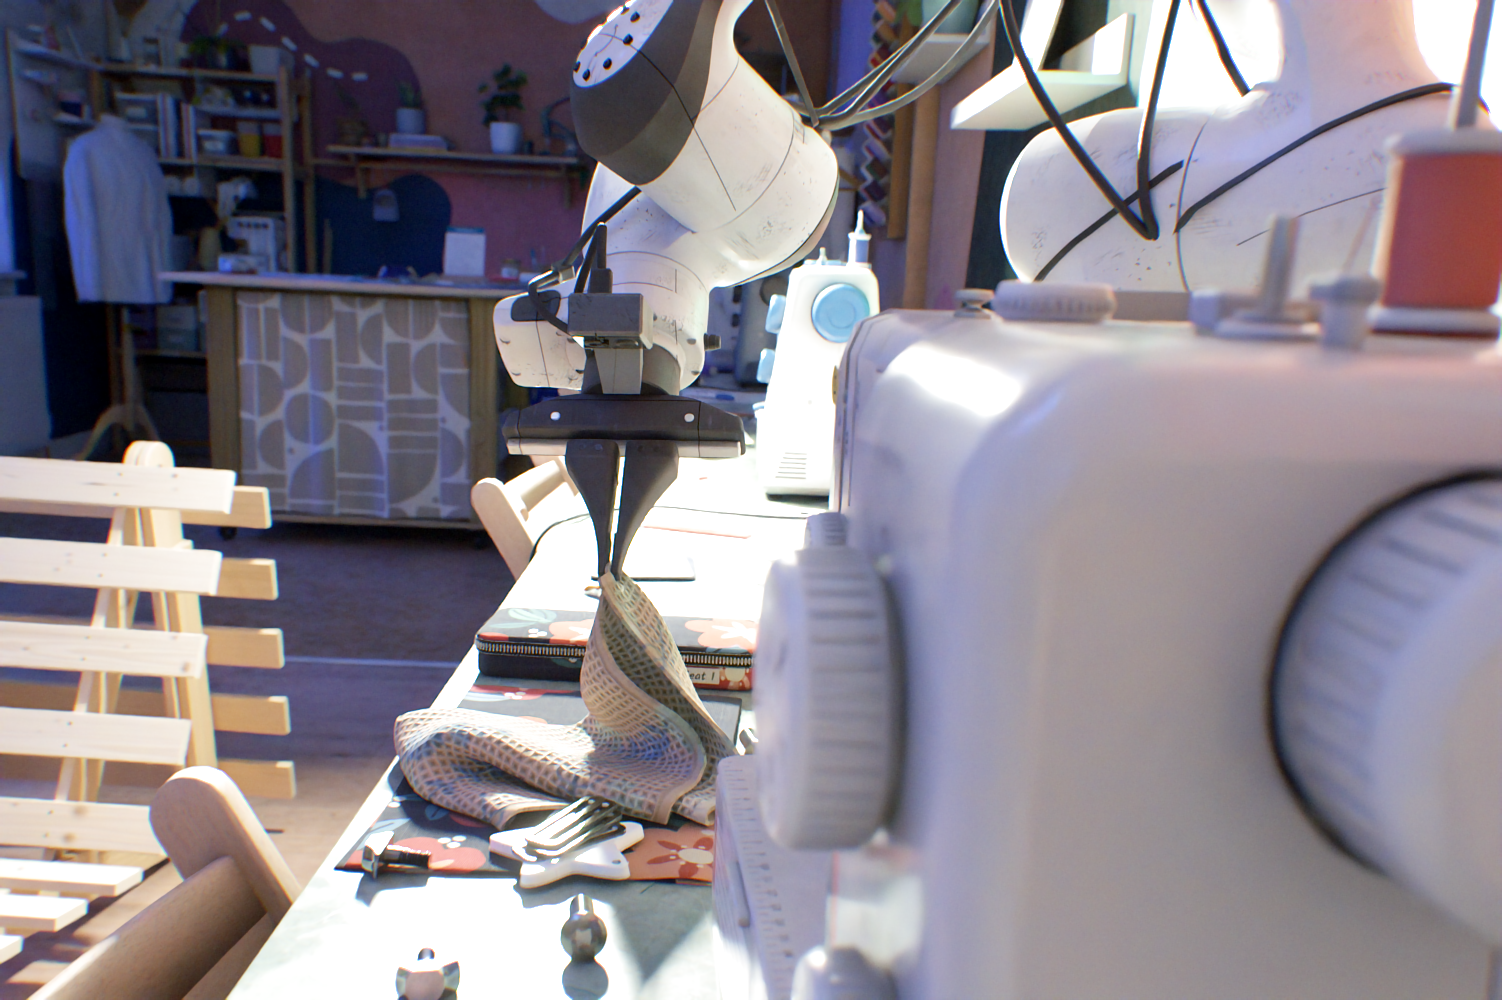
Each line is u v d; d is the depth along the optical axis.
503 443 4.849
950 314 0.460
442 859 0.671
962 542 0.223
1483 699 0.189
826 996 0.253
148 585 2.072
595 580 1.260
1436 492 0.218
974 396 0.238
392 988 0.560
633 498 0.770
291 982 0.563
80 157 5.744
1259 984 0.230
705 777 0.758
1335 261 0.655
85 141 5.771
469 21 6.458
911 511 0.250
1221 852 0.225
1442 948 0.232
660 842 0.697
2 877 1.889
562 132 6.544
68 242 6.160
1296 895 0.228
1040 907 0.224
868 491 0.289
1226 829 0.225
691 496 1.726
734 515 1.585
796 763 0.249
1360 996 0.232
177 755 2.007
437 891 0.643
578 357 0.840
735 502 1.696
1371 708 0.197
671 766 0.762
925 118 3.063
